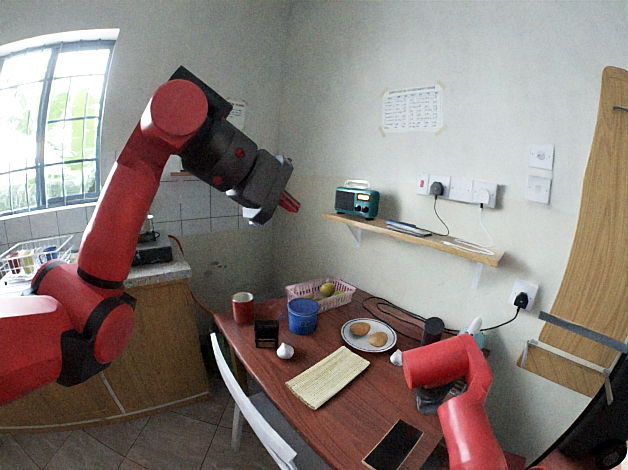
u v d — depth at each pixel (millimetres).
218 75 1226
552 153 442
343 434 422
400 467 325
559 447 508
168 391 974
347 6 918
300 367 639
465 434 186
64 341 130
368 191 937
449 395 504
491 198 627
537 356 505
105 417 744
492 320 678
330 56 1108
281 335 783
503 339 639
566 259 454
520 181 558
